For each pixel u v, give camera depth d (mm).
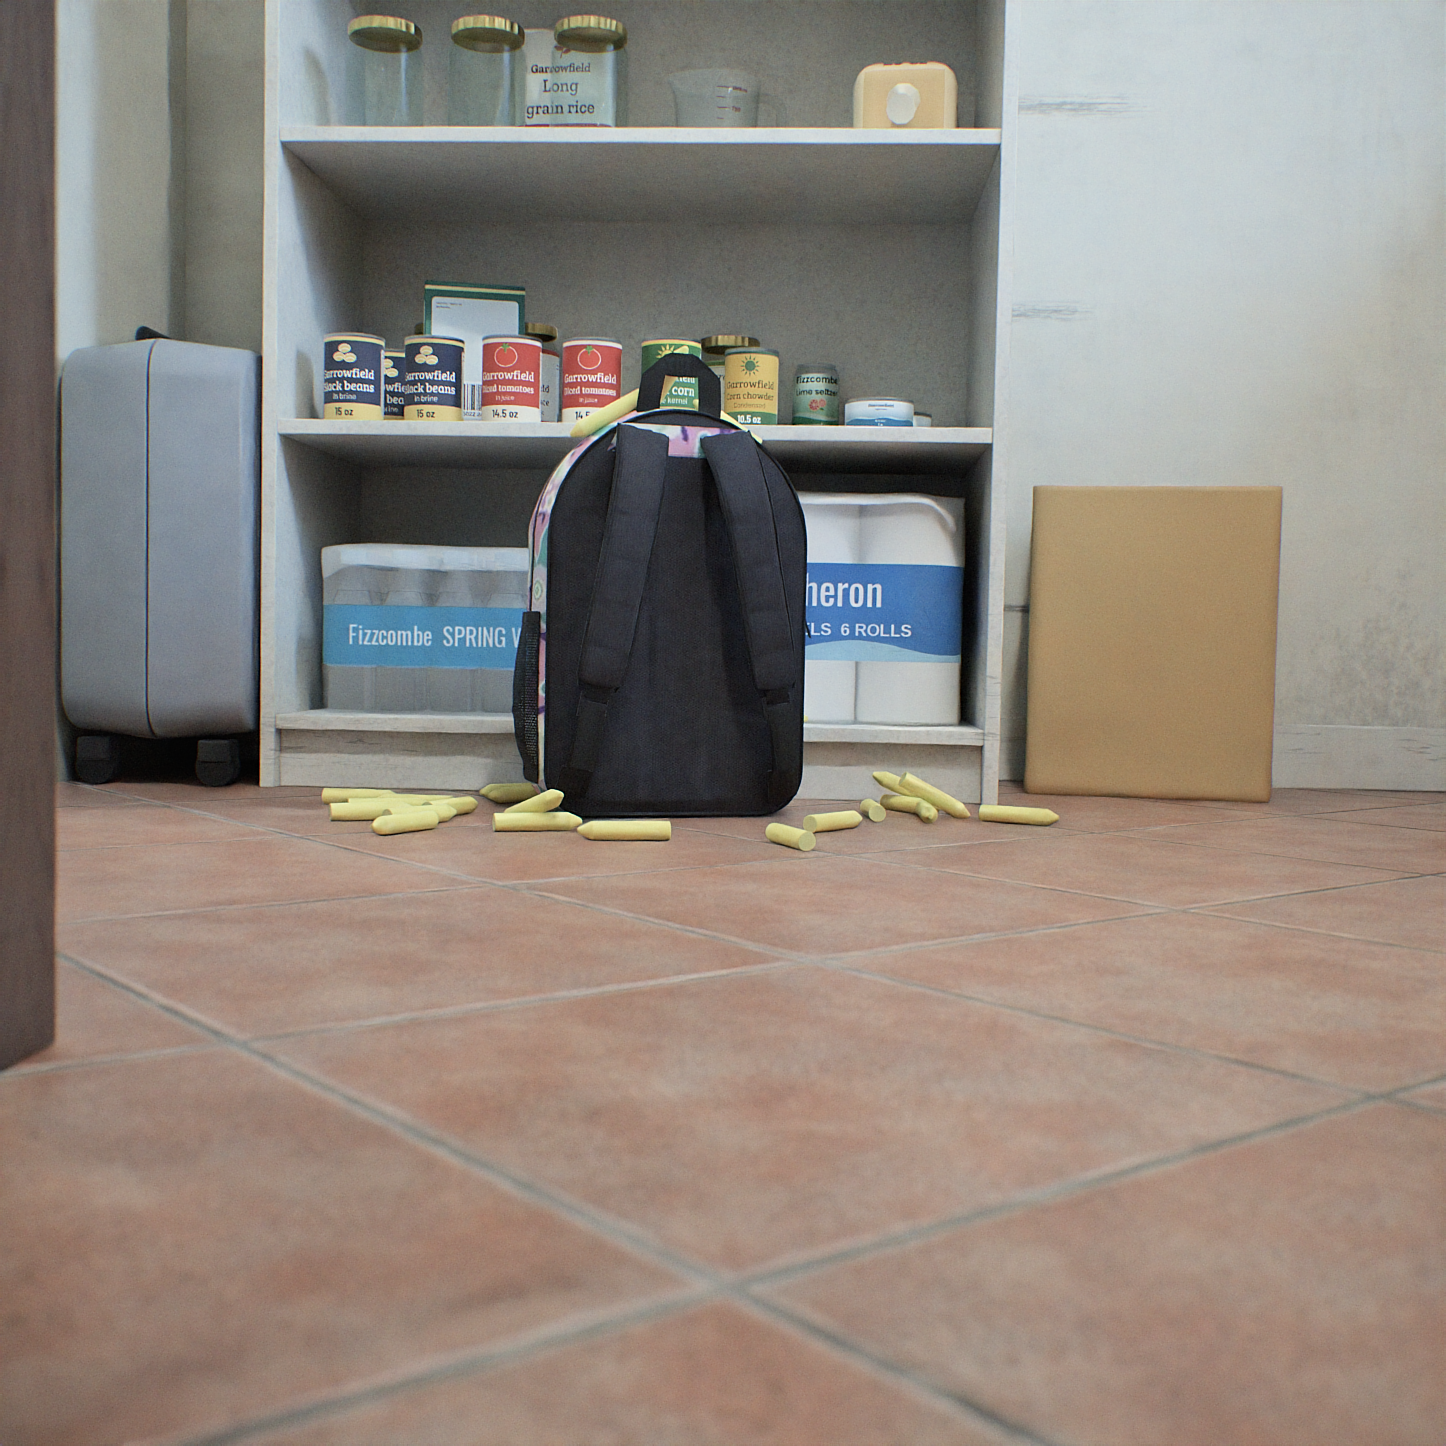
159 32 2300
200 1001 845
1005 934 1094
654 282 2358
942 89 2040
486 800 1929
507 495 2385
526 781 2041
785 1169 594
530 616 1760
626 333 2364
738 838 1604
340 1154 600
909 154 2003
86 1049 743
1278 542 2094
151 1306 462
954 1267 503
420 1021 811
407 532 2395
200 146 2405
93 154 2102
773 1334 451
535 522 1783
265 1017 813
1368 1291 491
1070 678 2151
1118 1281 495
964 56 2318
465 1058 741
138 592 1992
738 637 1782
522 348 2044
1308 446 2337
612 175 2120
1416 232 2314
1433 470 2329
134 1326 448
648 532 1701
